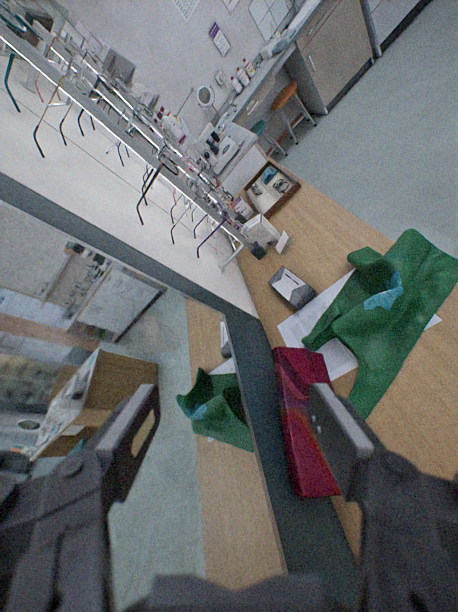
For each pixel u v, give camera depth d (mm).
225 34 2147
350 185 1735
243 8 2059
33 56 352
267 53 2125
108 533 60
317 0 1821
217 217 607
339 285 559
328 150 2112
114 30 1992
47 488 54
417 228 1249
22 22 338
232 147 1261
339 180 1843
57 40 500
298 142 2571
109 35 2005
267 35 2204
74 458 60
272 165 1066
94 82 552
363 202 1582
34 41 638
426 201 1275
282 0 2068
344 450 71
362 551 56
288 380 425
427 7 1947
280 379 427
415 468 58
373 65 2158
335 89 2221
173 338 341
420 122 1519
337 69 2116
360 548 57
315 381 447
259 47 2257
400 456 62
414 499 51
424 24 1886
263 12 2095
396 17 1947
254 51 2269
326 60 2054
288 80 2455
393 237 1325
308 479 337
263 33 2189
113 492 67
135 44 2073
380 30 1984
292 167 2442
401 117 1653
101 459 67
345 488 70
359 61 2109
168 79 2280
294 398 408
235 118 2197
